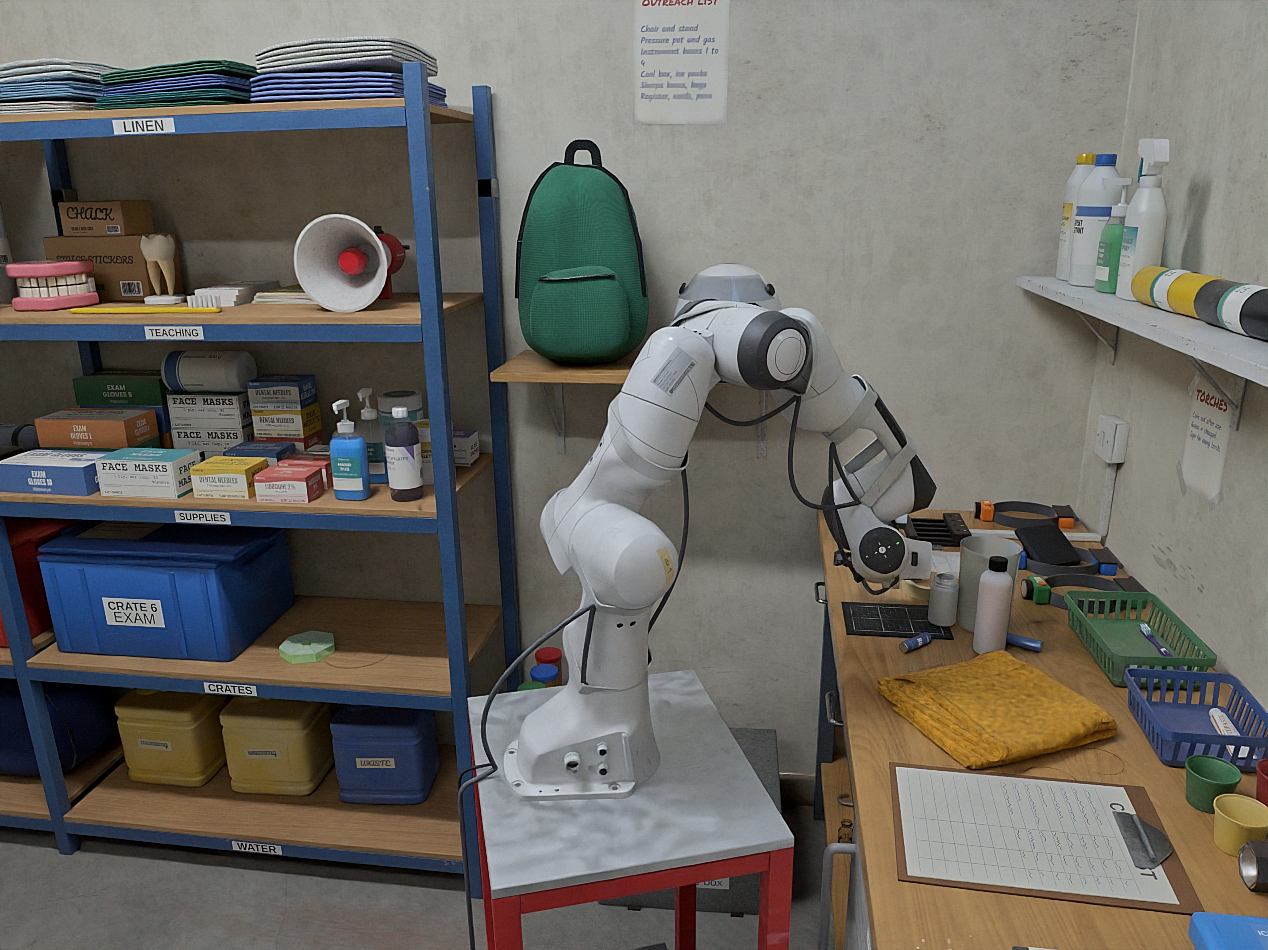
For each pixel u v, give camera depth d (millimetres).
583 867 1127
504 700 1502
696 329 1254
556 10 2044
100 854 2369
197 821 2311
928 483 1454
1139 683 1362
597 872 1121
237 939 2094
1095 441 2098
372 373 2354
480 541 2449
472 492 2411
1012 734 1252
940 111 1996
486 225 2156
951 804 1157
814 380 1312
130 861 2344
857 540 1431
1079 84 1943
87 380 2305
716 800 1248
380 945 2077
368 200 2226
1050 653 1536
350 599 2524
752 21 1996
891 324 2142
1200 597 1567
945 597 1611
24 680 2215
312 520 1976
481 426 2355
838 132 2037
